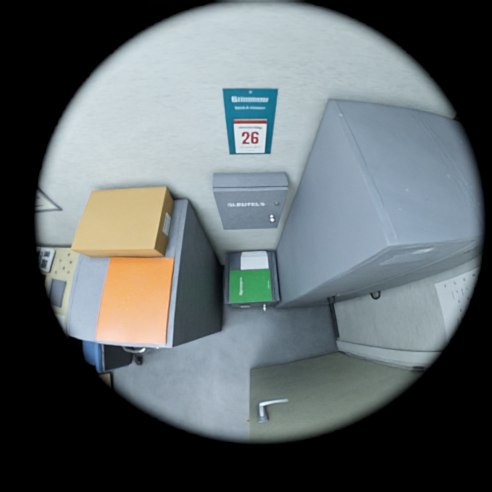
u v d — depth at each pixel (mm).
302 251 862
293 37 391
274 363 1680
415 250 366
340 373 1115
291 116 583
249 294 1467
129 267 723
